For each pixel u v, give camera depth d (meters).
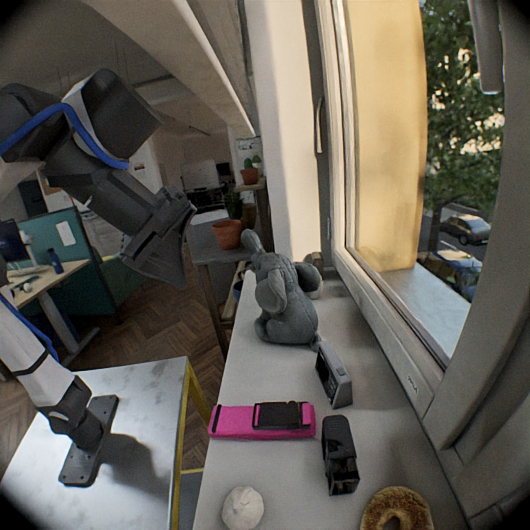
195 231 1.907
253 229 1.493
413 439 0.299
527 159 0.121
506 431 0.139
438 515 0.190
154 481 0.286
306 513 0.233
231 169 12.146
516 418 0.132
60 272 1.512
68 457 0.298
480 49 0.095
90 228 3.623
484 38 0.089
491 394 0.184
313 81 0.666
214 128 11.138
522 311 0.142
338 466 0.235
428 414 0.273
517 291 0.144
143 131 0.183
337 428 0.280
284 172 0.786
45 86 2.983
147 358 1.629
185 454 0.965
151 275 0.257
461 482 0.182
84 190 0.184
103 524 0.213
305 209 0.838
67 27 1.897
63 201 3.968
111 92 0.155
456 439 0.230
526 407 0.124
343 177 0.686
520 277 0.141
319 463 0.297
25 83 2.663
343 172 0.679
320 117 0.686
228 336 1.796
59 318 1.563
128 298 2.564
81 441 0.314
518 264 0.142
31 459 0.285
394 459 0.279
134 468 0.304
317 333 0.528
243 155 3.697
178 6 0.100
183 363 0.538
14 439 0.912
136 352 1.697
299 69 0.651
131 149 0.191
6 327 0.231
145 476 0.293
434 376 0.285
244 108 0.504
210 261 1.075
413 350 0.340
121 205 0.206
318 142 0.717
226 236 1.125
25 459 0.281
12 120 0.134
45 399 0.262
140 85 3.010
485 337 0.180
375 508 0.209
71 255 1.784
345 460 0.244
